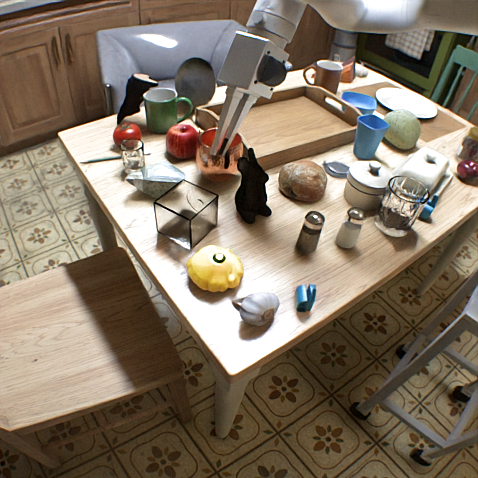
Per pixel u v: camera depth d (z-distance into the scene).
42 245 1.604
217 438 1.088
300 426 1.123
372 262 0.659
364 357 1.302
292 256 0.662
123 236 0.699
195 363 1.270
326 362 1.288
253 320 0.529
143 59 1.661
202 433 1.098
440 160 0.801
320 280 0.628
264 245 0.677
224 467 1.023
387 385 0.928
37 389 0.738
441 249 1.693
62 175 1.951
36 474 0.952
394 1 0.511
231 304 0.588
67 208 1.775
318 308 0.589
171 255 0.652
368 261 0.661
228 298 0.596
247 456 1.050
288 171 0.753
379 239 0.700
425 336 1.146
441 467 1.004
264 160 0.805
